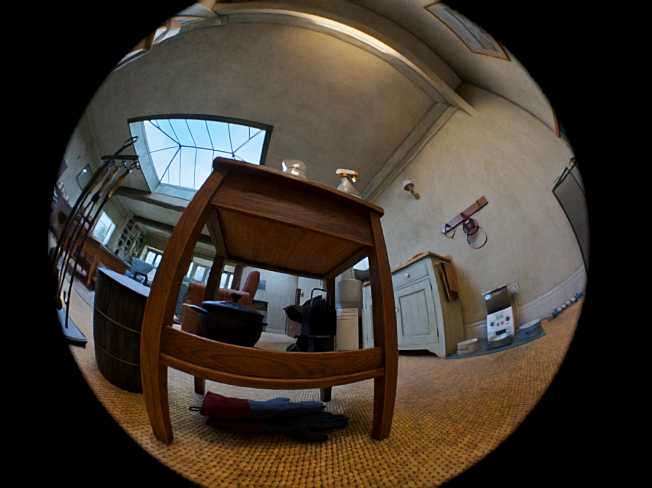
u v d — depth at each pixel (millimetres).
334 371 210
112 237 2279
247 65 981
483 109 648
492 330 487
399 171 2096
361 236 384
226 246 442
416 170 1775
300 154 2283
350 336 277
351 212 415
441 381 345
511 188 591
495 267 725
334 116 1720
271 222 318
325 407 327
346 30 578
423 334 869
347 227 379
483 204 877
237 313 268
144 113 927
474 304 830
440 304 825
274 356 192
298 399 379
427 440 84
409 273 1169
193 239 228
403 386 418
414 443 91
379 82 1207
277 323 5355
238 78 1121
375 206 434
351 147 2135
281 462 78
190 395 206
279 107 1595
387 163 2285
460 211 1068
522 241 506
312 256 478
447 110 1159
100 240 1736
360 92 1377
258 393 377
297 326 3471
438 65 708
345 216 396
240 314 271
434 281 925
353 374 211
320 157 2326
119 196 2289
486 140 752
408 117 1556
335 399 387
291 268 571
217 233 359
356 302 315
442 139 1327
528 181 407
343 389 483
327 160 2370
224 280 6064
